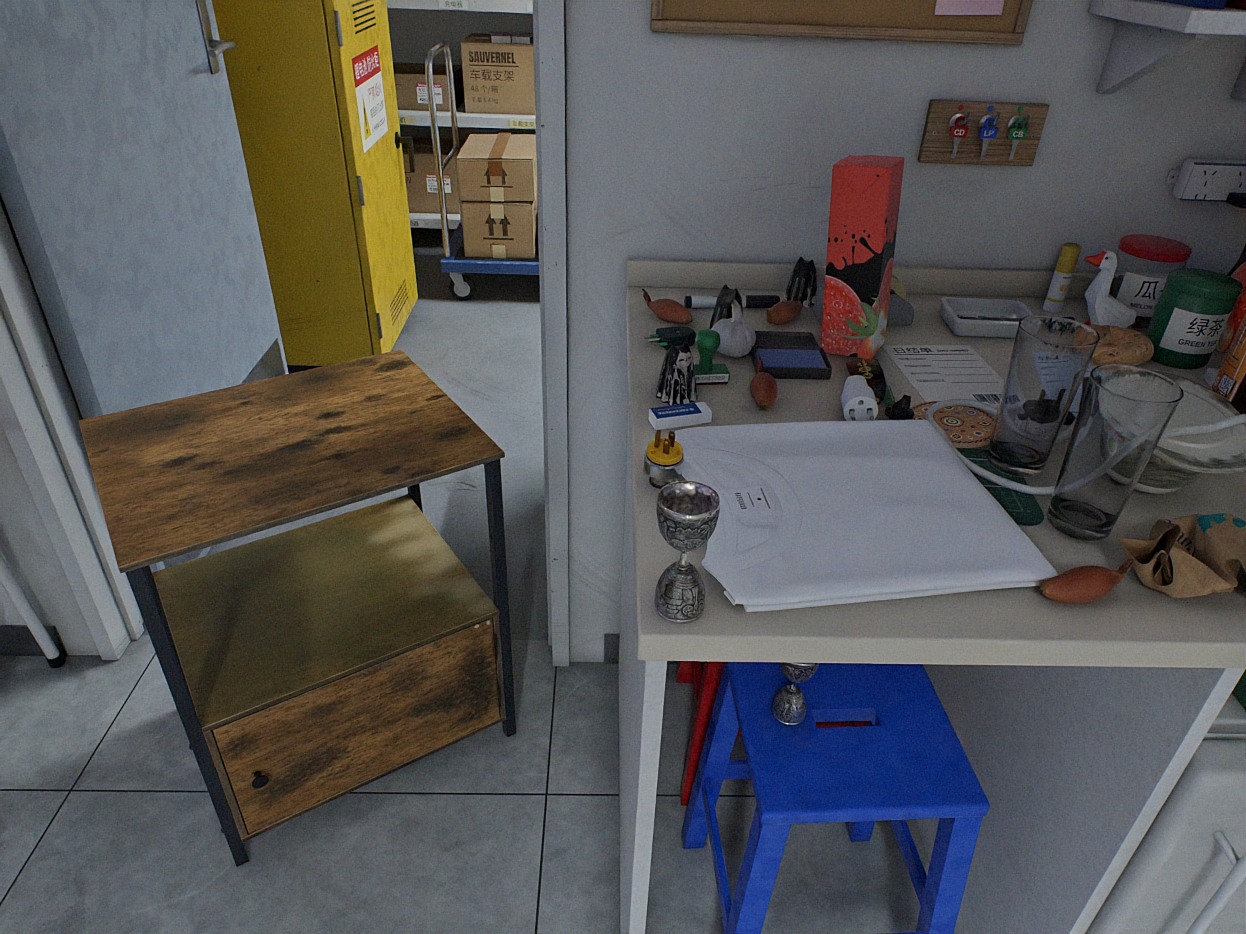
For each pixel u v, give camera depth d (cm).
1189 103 115.5
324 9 211.4
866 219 99.3
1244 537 69.7
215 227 196.0
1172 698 80.4
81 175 145.8
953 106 114.0
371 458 120.3
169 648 108.4
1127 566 70.9
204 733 117.7
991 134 114.5
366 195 242.1
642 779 80.7
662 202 121.7
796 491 79.3
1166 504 83.3
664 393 96.6
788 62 111.9
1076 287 128.2
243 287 211.7
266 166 231.6
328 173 232.8
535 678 168.0
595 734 157.0
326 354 262.5
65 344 145.9
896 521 75.9
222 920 126.2
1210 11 89.8
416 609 138.2
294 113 224.3
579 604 163.5
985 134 114.5
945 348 112.0
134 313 163.0
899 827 121.7
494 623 139.6
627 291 125.7
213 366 196.4
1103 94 114.7
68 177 142.3
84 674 165.0
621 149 117.6
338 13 211.6
